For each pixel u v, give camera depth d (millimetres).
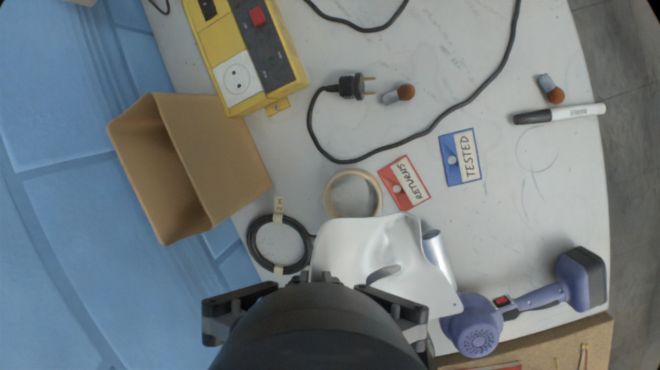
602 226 349
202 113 326
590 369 410
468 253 409
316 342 57
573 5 869
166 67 424
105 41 319
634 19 806
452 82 346
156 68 406
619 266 1115
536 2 291
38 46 227
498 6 304
